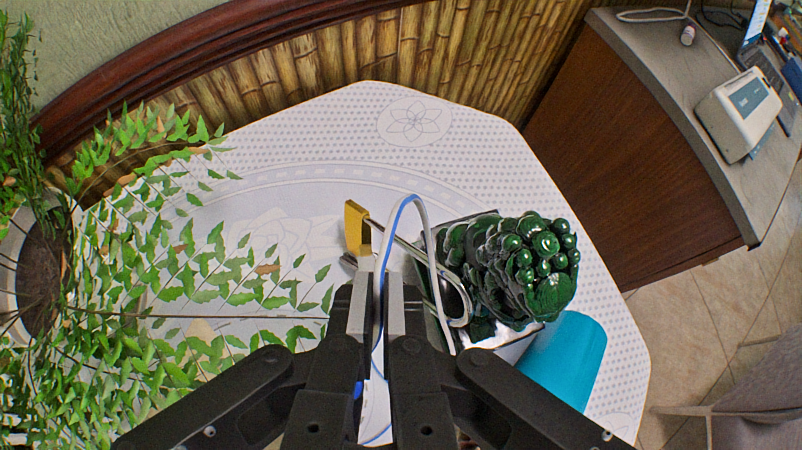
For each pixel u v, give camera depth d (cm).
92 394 14.5
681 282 109.5
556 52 59.2
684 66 43.9
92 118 25.0
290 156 36.2
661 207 51.2
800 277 114.4
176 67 26.6
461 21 42.0
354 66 41.3
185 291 17.9
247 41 29.1
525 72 61.3
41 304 18.7
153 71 25.5
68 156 27.2
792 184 141.4
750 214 33.9
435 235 27.2
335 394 7.4
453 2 38.2
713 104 35.0
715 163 36.9
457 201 35.5
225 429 7.0
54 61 18.4
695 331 102.2
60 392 13.4
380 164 36.5
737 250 116.9
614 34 44.5
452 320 22.9
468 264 21.7
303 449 5.9
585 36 51.1
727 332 102.1
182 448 5.8
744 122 31.7
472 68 53.0
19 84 12.4
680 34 48.3
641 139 50.1
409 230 34.0
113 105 25.7
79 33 18.4
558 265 16.1
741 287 110.1
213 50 27.5
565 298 16.4
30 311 18.3
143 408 14.9
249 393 7.6
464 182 36.4
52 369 14.7
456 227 24.2
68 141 24.7
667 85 40.9
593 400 28.2
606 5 50.3
